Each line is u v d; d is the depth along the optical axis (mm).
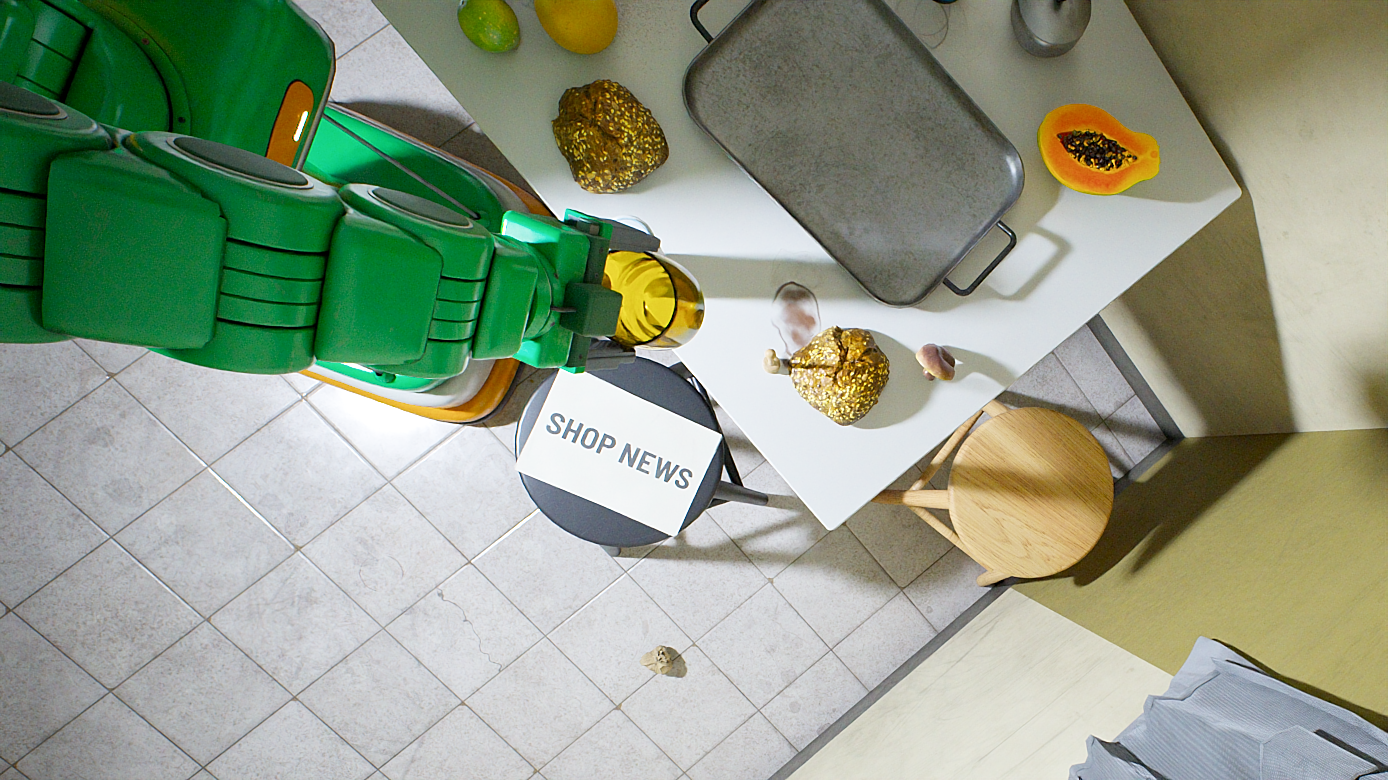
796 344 1002
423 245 435
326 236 399
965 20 1005
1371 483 1136
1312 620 965
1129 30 1055
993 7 1011
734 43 943
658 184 945
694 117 928
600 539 1244
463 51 885
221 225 361
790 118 968
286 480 1520
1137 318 1640
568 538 1647
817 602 1782
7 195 317
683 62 937
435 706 1625
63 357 1421
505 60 895
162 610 1498
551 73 907
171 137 372
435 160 1303
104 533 1464
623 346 689
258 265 379
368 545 1564
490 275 487
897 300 1019
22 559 1440
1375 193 959
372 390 1384
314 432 1522
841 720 1798
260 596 1532
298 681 1563
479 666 1635
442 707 1628
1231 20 953
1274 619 1018
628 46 922
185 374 1465
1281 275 1195
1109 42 1051
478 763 1656
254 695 1548
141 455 1463
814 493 1028
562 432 1213
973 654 1601
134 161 342
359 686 1589
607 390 1221
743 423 998
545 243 546
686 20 932
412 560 1585
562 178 921
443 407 1450
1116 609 1342
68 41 670
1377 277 1047
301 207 381
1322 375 1282
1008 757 1173
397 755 1619
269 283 385
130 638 1491
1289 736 736
